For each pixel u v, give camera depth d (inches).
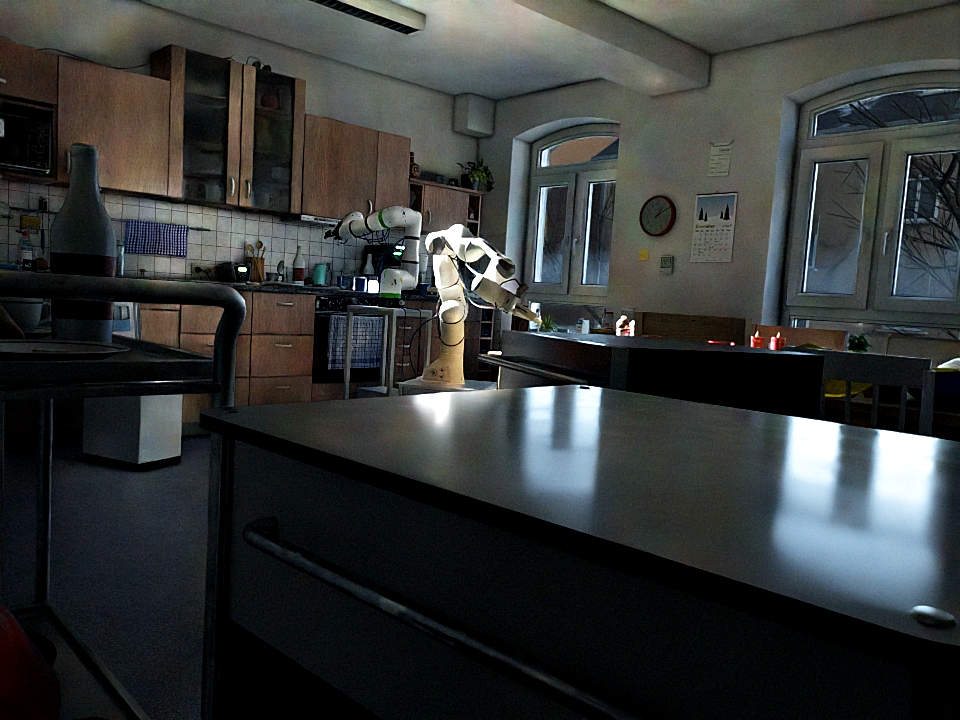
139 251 191.50
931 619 8.84
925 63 166.12
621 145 220.94
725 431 22.10
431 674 15.07
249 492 19.69
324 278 223.20
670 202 207.51
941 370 85.97
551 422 21.73
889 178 176.47
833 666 9.85
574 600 12.64
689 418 24.29
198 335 182.86
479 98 253.71
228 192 193.88
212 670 20.59
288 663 22.12
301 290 199.05
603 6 169.92
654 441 19.68
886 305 177.19
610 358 64.01
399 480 14.31
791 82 184.52
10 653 11.14
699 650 11.12
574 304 246.66
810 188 190.06
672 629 11.41
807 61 181.69
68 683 49.48
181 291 32.48
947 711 8.83
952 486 16.49
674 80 196.91
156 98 180.06
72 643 54.47
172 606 90.02
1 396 29.92
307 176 208.11
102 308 42.14
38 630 56.48
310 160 208.22
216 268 206.86
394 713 15.87
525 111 248.51
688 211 205.21
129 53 187.70
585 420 22.50
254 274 209.61
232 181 193.33
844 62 175.56
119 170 176.28
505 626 13.70
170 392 34.28
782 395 70.75
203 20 198.14
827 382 88.60
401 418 20.79
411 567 15.42
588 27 167.38
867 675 9.57
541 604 13.13
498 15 159.46
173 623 85.62
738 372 68.71
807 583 9.89
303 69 218.69
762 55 189.76
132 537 112.88
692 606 11.18
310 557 16.26
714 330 92.82
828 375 82.20
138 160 178.79
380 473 14.69
